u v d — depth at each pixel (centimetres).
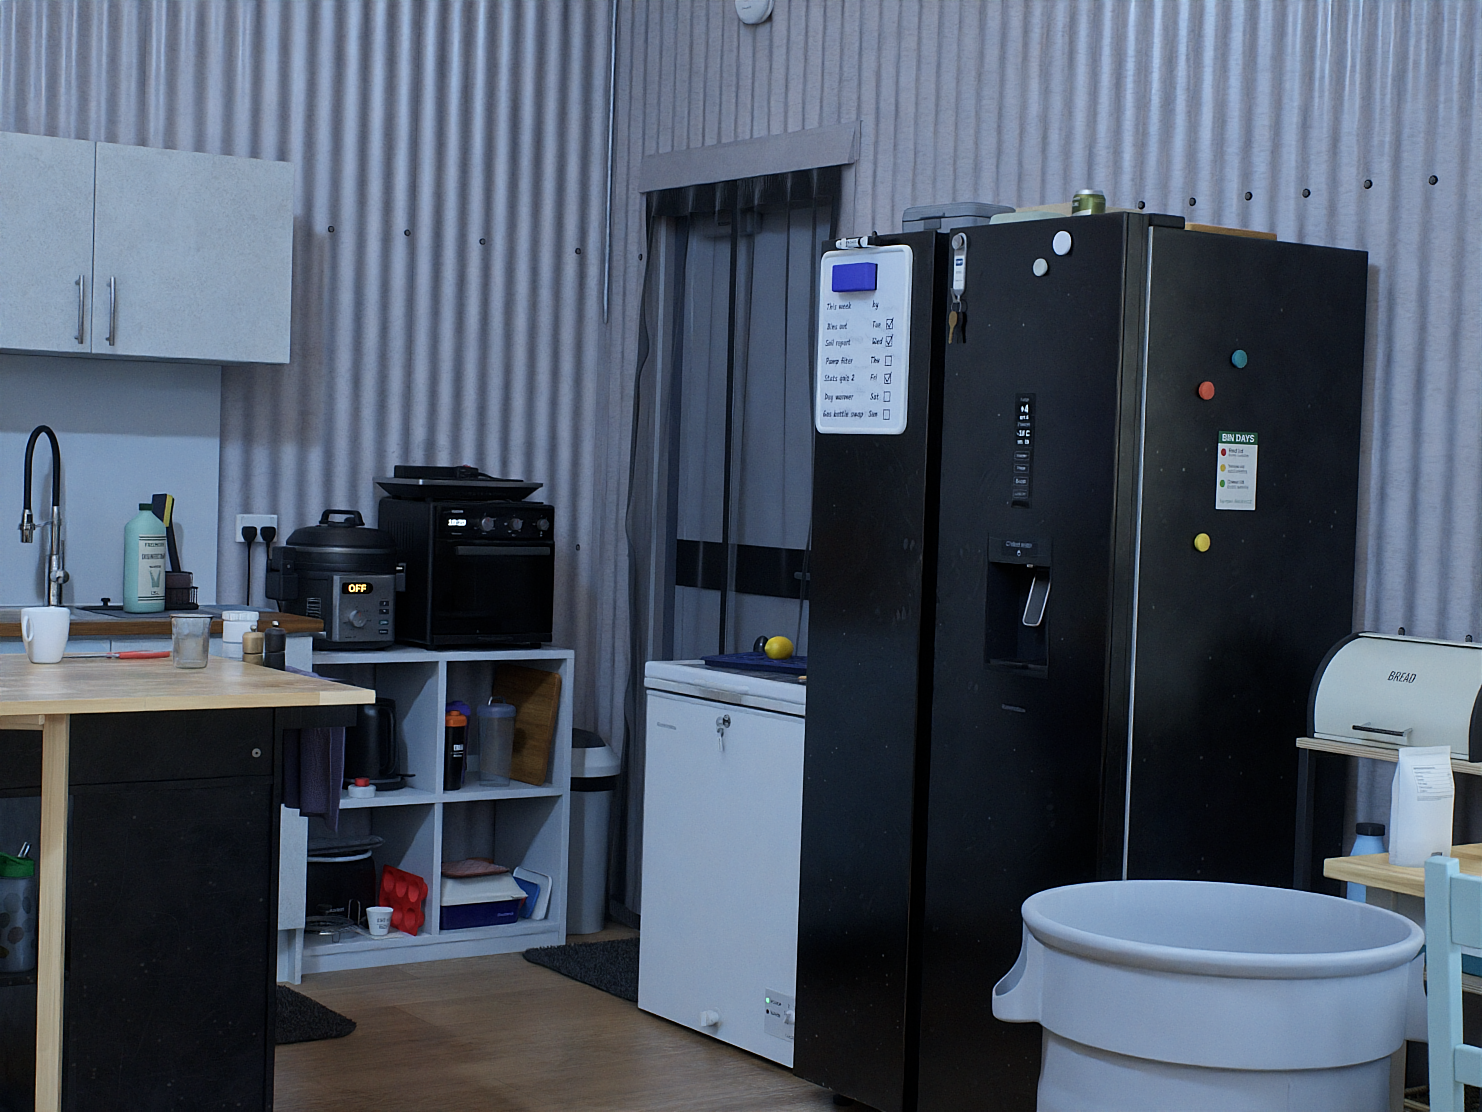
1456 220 430.7
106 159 555.8
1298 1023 304.6
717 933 530.2
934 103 554.8
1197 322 416.8
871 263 459.7
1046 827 421.0
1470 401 427.3
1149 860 417.0
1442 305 432.7
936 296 452.1
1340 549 441.1
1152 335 410.7
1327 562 439.2
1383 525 442.3
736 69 622.7
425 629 607.6
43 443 581.8
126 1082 411.9
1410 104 438.0
